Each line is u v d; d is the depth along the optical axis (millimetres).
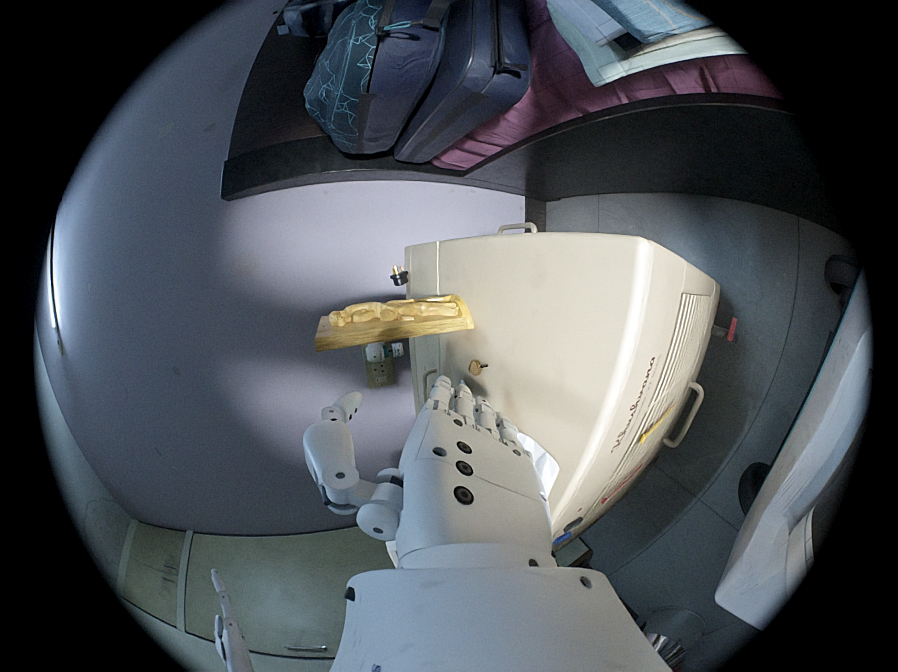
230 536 671
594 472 172
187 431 488
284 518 793
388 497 75
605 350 126
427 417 120
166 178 209
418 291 471
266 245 477
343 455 89
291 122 315
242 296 491
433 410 129
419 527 60
